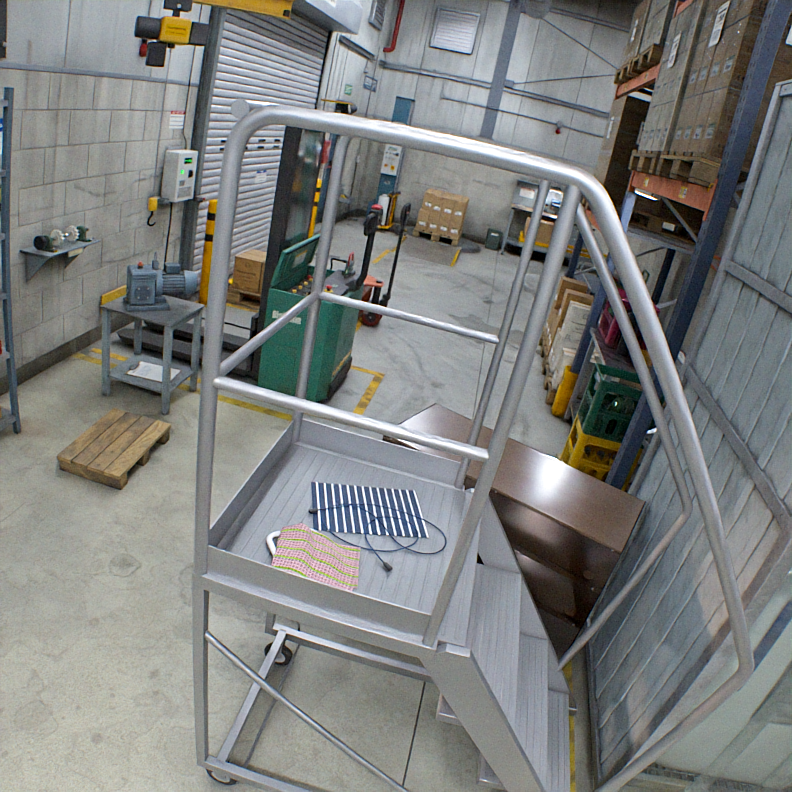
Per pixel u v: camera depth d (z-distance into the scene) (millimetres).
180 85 4388
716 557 950
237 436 3600
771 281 1623
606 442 3400
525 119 10398
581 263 11257
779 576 1233
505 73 10109
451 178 11142
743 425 1624
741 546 1444
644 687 1737
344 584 1273
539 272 10129
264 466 1543
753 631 1584
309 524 1447
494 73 10151
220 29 4481
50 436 3166
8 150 2426
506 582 1749
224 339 4658
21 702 1722
